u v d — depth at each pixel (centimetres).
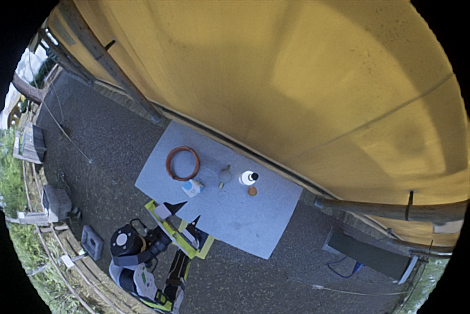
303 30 23.3
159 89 106.4
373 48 14.8
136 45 53.0
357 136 45.4
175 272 36.1
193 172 60.6
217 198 63.0
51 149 128.6
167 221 28.3
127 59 71.7
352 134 46.8
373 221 135.9
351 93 31.5
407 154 28.9
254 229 60.8
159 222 25.9
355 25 13.3
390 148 35.4
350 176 79.1
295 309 106.6
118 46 56.1
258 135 103.6
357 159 58.4
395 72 14.5
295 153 97.7
